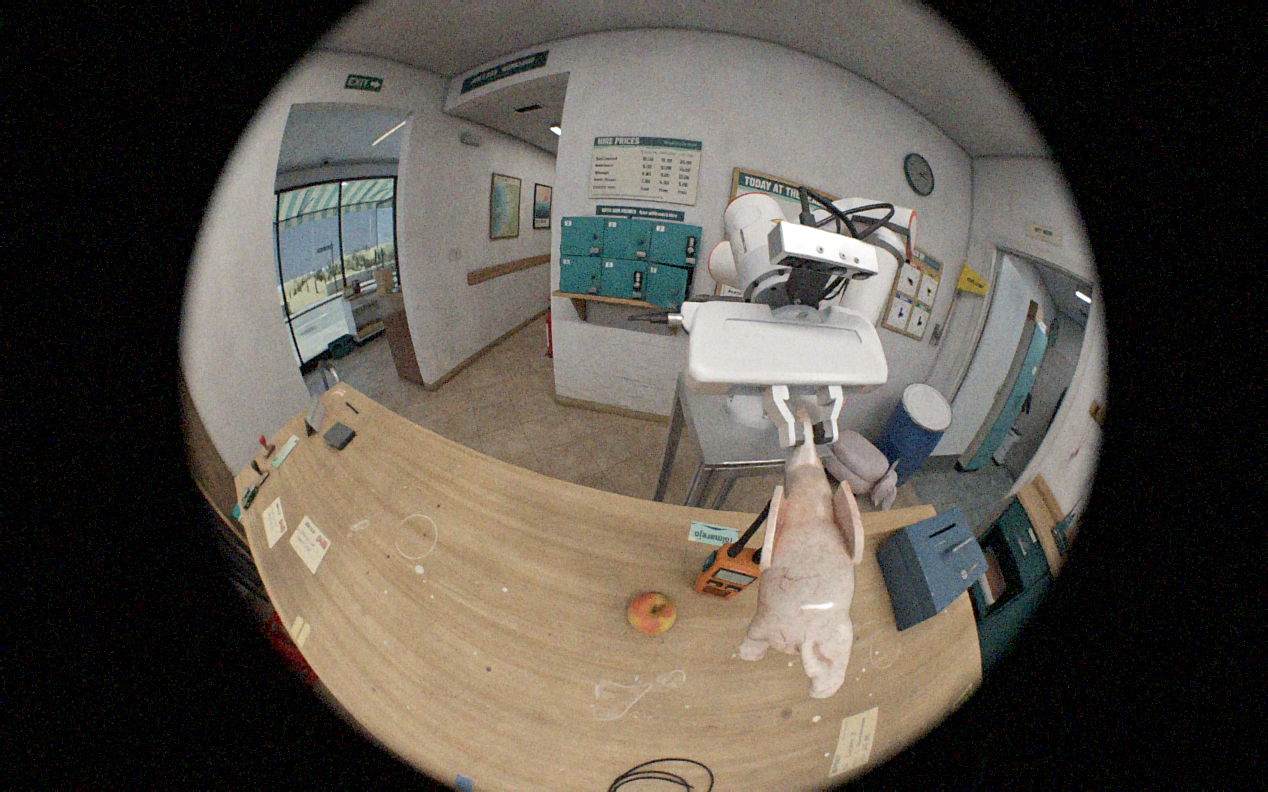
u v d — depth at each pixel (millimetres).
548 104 1392
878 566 274
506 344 2966
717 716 114
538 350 2905
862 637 165
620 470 1594
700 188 1255
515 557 307
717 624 244
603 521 393
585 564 321
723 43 714
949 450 1321
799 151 1017
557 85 1103
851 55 421
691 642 222
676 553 351
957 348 1084
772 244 160
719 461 495
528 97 1216
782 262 158
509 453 1577
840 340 201
